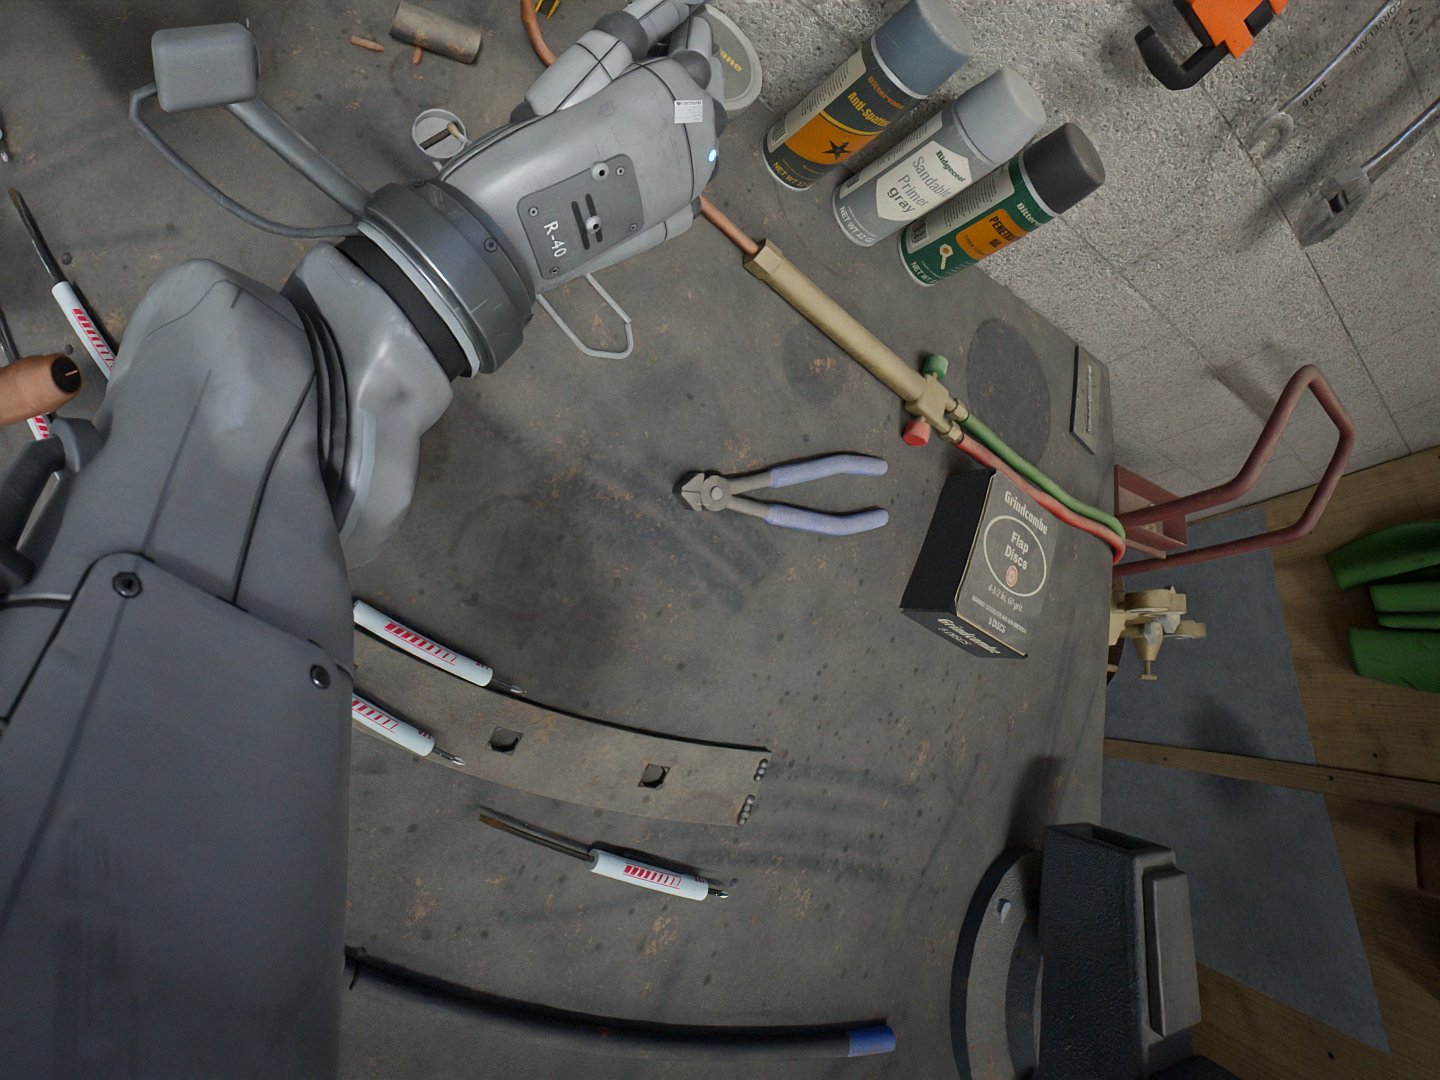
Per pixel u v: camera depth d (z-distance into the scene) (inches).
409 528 7.23
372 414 3.95
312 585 2.03
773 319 13.99
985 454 11.91
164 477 1.99
